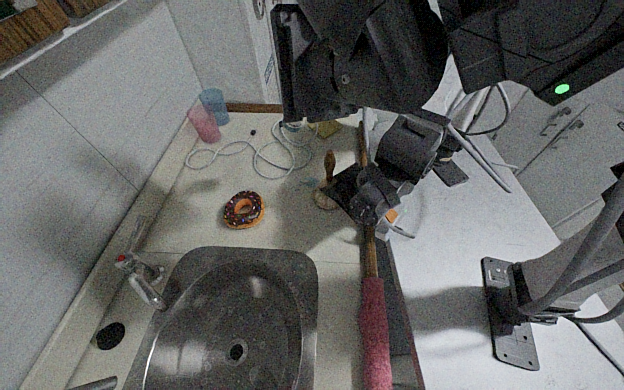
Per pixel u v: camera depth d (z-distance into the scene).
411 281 0.523
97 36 0.441
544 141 1.349
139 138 0.547
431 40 0.138
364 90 0.151
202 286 0.520
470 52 0.112
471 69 0.118
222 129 0.787
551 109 1.314
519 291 0.393
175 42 0.658
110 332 0.425
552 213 1.284
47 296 0.378
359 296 0.474
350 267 0.508
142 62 0.547
